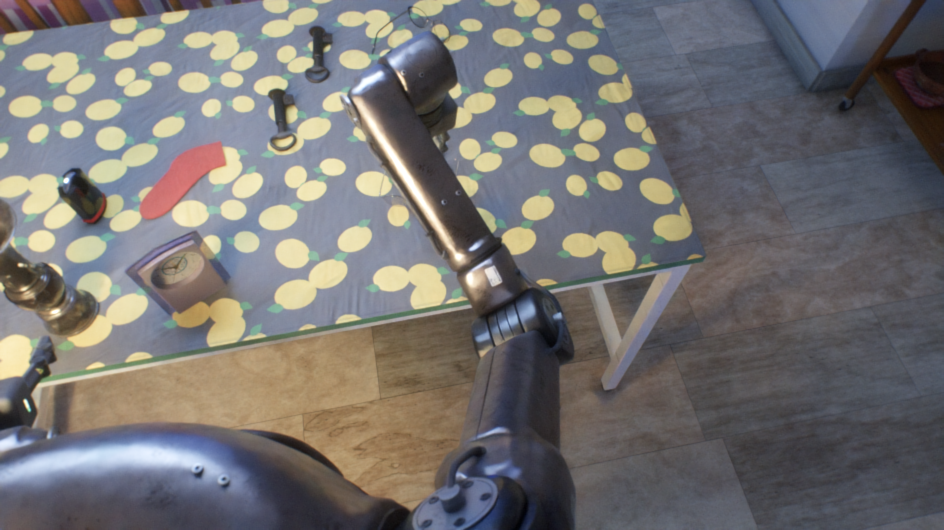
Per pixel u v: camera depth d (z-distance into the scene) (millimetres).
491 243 753
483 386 596
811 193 2189
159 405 1829
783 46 2528
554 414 597
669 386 1847
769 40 2571
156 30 1438
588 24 1439
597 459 1745
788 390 1839
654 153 1250
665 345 1912
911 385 1845
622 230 1160
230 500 358
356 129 1286
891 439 1767
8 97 1336
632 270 1122
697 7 2675
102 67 1379
